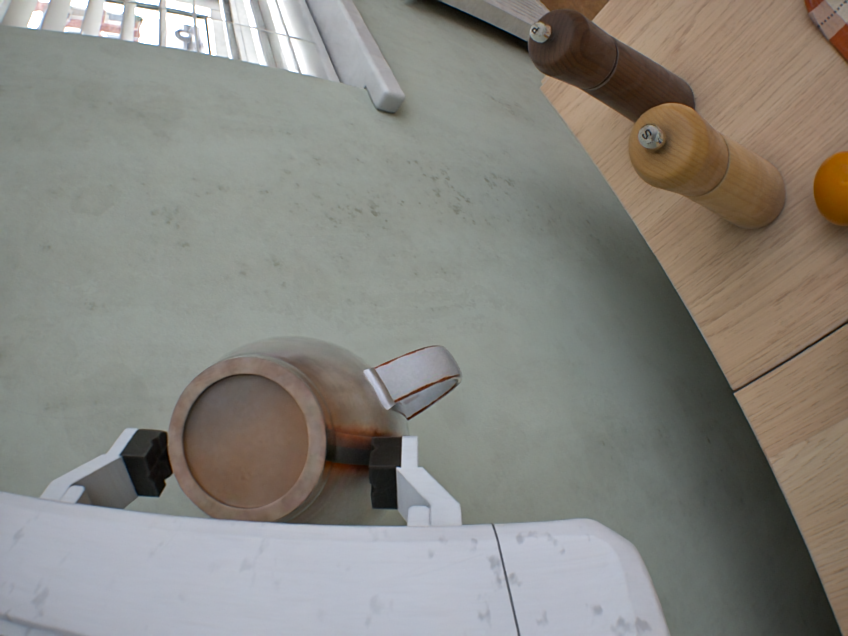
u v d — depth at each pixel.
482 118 0.716
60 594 0.087
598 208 0.757
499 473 0.370
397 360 0.192
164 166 0.361
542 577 0.099
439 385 0.244
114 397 0.255
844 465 0.290
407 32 0.773
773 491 0.594
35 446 0.216
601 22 0.446
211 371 0.149
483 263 0.508
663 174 0.246
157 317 0.295
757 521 0.531
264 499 0.142
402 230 0.469
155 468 0.154
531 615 0.091
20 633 0.078
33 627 0.080
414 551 0.106
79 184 0.311
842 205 0.260
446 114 0.660
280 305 0.351
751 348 0.353
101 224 0.306
